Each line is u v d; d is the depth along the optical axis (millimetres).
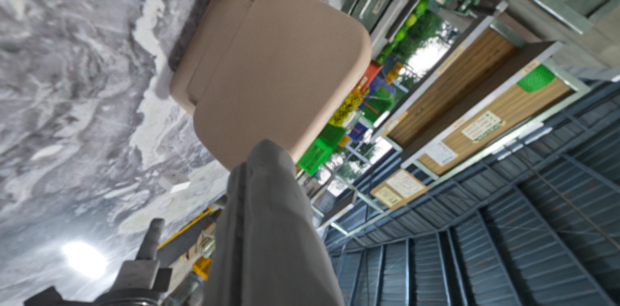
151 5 179
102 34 162
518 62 924
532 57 849
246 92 203
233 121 210
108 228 334
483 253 3856
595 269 2241
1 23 115
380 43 899
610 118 2768
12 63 129
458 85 1214
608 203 2429
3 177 165
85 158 220
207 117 225
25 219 203
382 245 6610
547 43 816
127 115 232
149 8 179
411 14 746
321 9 172
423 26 10705
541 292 2626
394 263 5778
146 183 347
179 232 921
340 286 6672
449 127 1137
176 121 312
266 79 194
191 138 378
